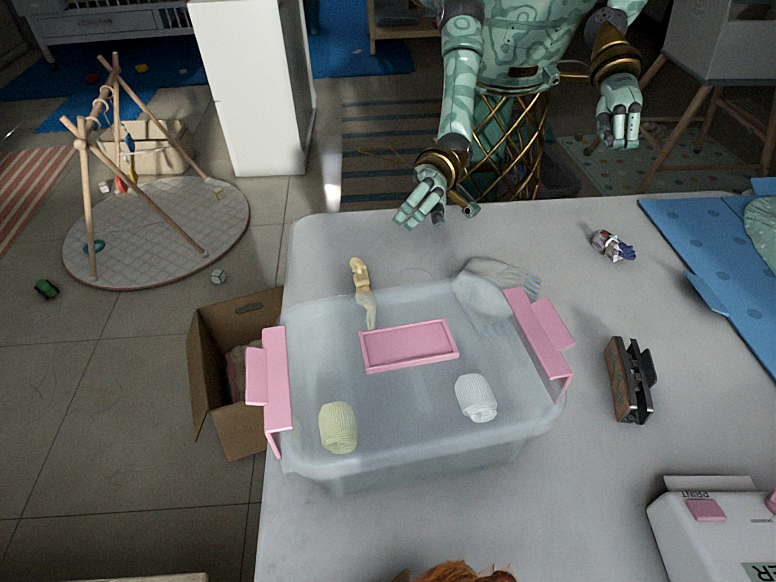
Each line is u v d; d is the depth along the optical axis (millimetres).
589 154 2293
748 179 2122
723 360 514
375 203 2038
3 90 3161
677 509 353
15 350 1506
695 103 1664
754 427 456
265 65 1853
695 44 1641
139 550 1070
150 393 1378
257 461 1221
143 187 2158
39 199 2149
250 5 1691
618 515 401
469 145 652
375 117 2654
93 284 1699
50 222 2019
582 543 386
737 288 584
